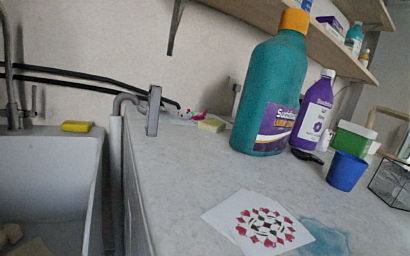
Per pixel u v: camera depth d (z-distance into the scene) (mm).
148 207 164
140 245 214
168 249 125
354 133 591
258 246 140
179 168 242
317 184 291
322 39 596
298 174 315
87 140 515
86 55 517
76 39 483
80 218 598
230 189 220
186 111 479
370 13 715
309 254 143
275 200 217
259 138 328
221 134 454
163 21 564
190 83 710
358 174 264
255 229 159
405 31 816
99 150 451
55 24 436
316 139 495
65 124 502
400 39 859
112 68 570
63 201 550
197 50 659
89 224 240
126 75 600
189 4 568
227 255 130
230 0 513
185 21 592
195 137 384
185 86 707
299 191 253
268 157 366
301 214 199
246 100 324
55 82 483
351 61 699
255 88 305
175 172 230
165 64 637
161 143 311
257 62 294
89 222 243
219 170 262
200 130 446
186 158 276
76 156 517
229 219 165
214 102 794
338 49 629
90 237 236
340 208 229
